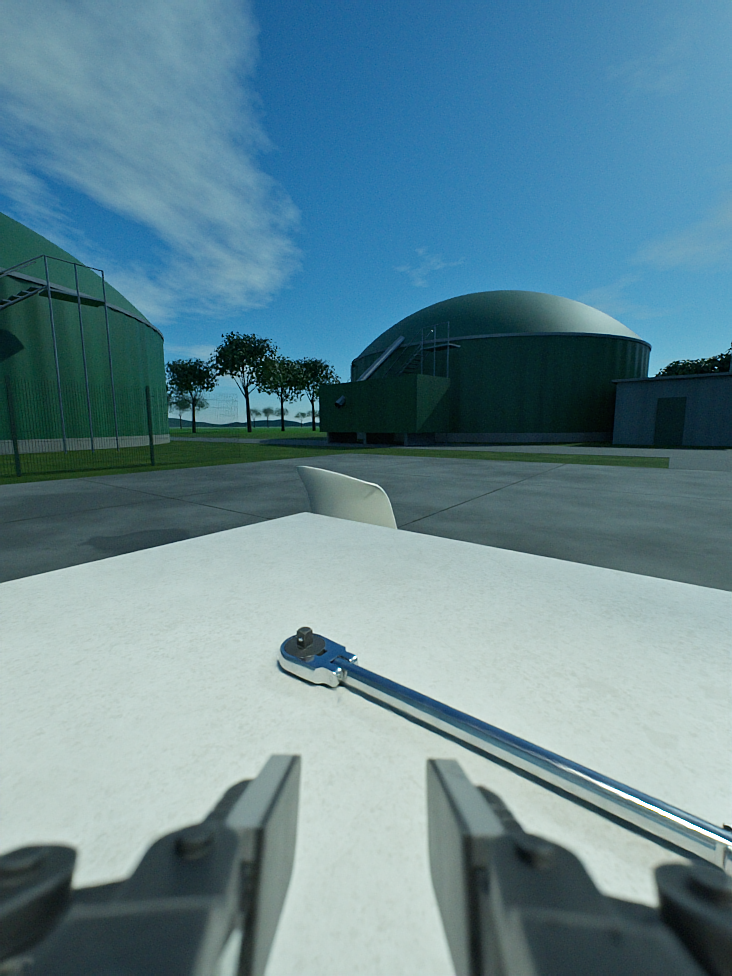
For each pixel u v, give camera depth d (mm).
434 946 154
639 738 254
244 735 258
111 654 350
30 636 382
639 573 2519
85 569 560
